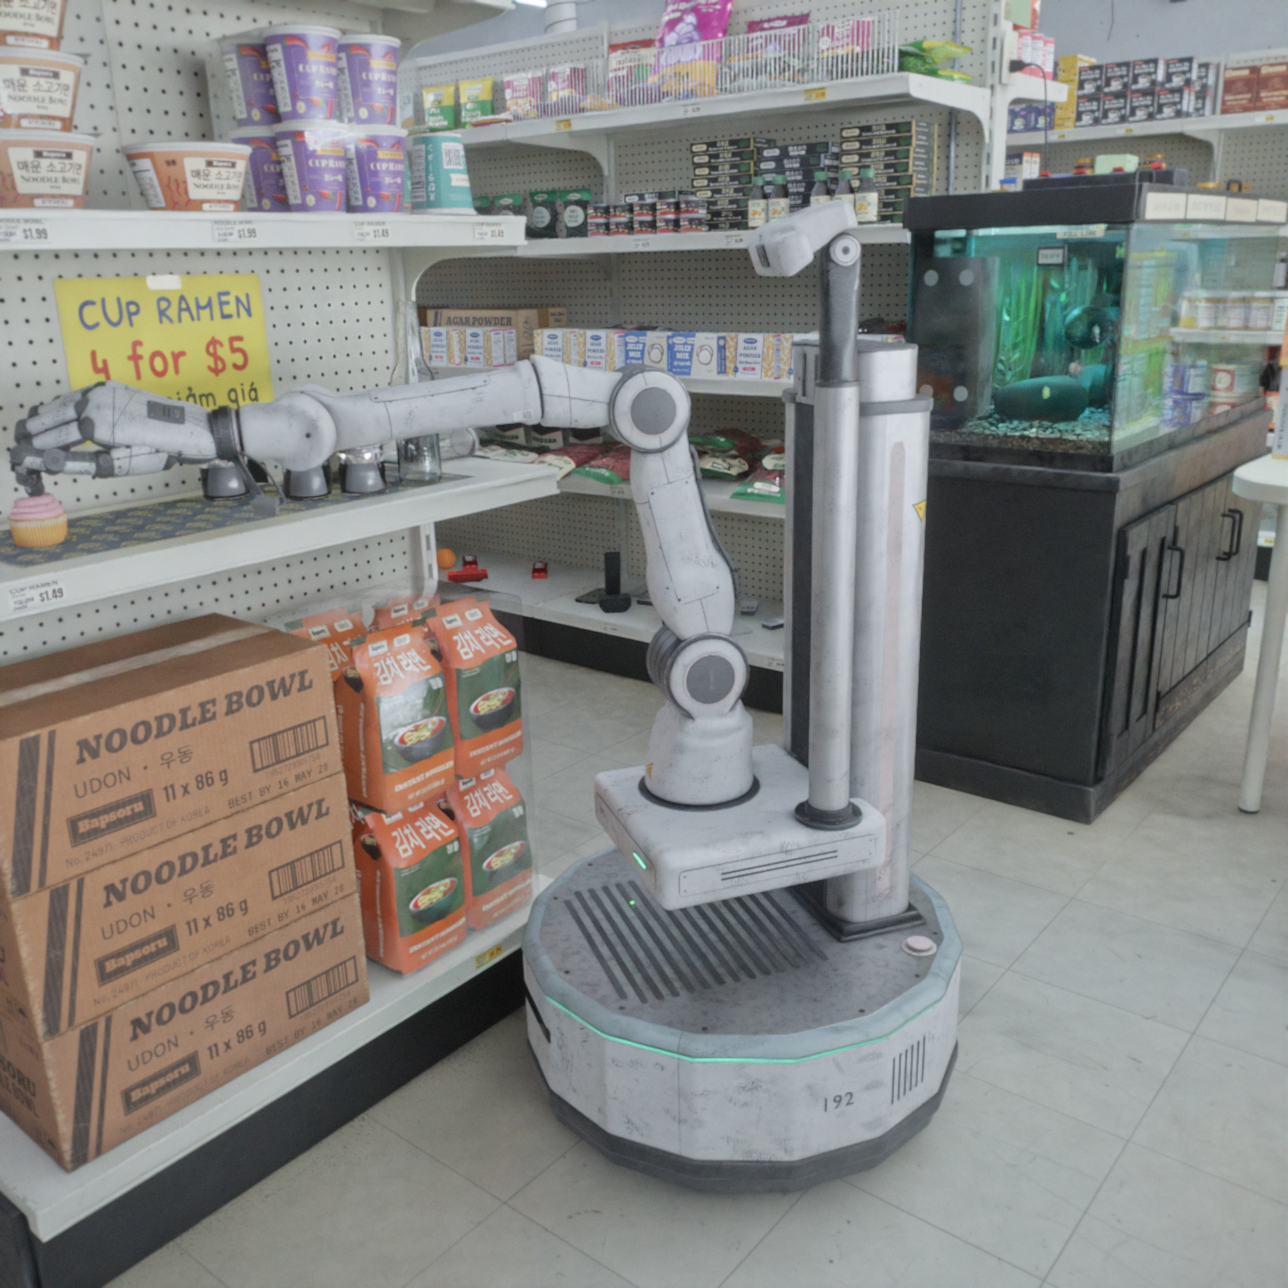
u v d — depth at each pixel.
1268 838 2.524
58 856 1.335
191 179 1.378
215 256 1.682
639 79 3.441
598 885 1.874
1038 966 2.094
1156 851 2.482
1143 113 4.277
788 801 1.634
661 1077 1.520
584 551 4.146
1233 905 2.271
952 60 2.951
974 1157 1.656
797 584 1.704
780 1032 1.506
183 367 1.672
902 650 1.607
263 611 1.842
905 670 1.618
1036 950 2.142
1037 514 2.511
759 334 3.021
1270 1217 1.540
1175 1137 1.683
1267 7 5.986
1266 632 2.521
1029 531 2.531
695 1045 1.491
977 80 2.925
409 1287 1.470
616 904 1.814
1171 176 2.490
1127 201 2.252
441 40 9.432
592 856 1.967
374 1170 1.663
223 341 1.712
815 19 3.144
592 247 3.258
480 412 1.436
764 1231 1.540
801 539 1.674
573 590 3.889
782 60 2.773
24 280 1.492
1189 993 2.007
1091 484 2.417
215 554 1.395
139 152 1.365
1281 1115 1.720
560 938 1.729
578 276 3.857
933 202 2.484
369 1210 1.592
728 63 2.899
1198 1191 1.586
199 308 1.675
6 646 1.551
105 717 1.350
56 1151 1.419
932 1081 1.630
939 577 2.689
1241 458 3.126
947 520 2.642
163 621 1.716
